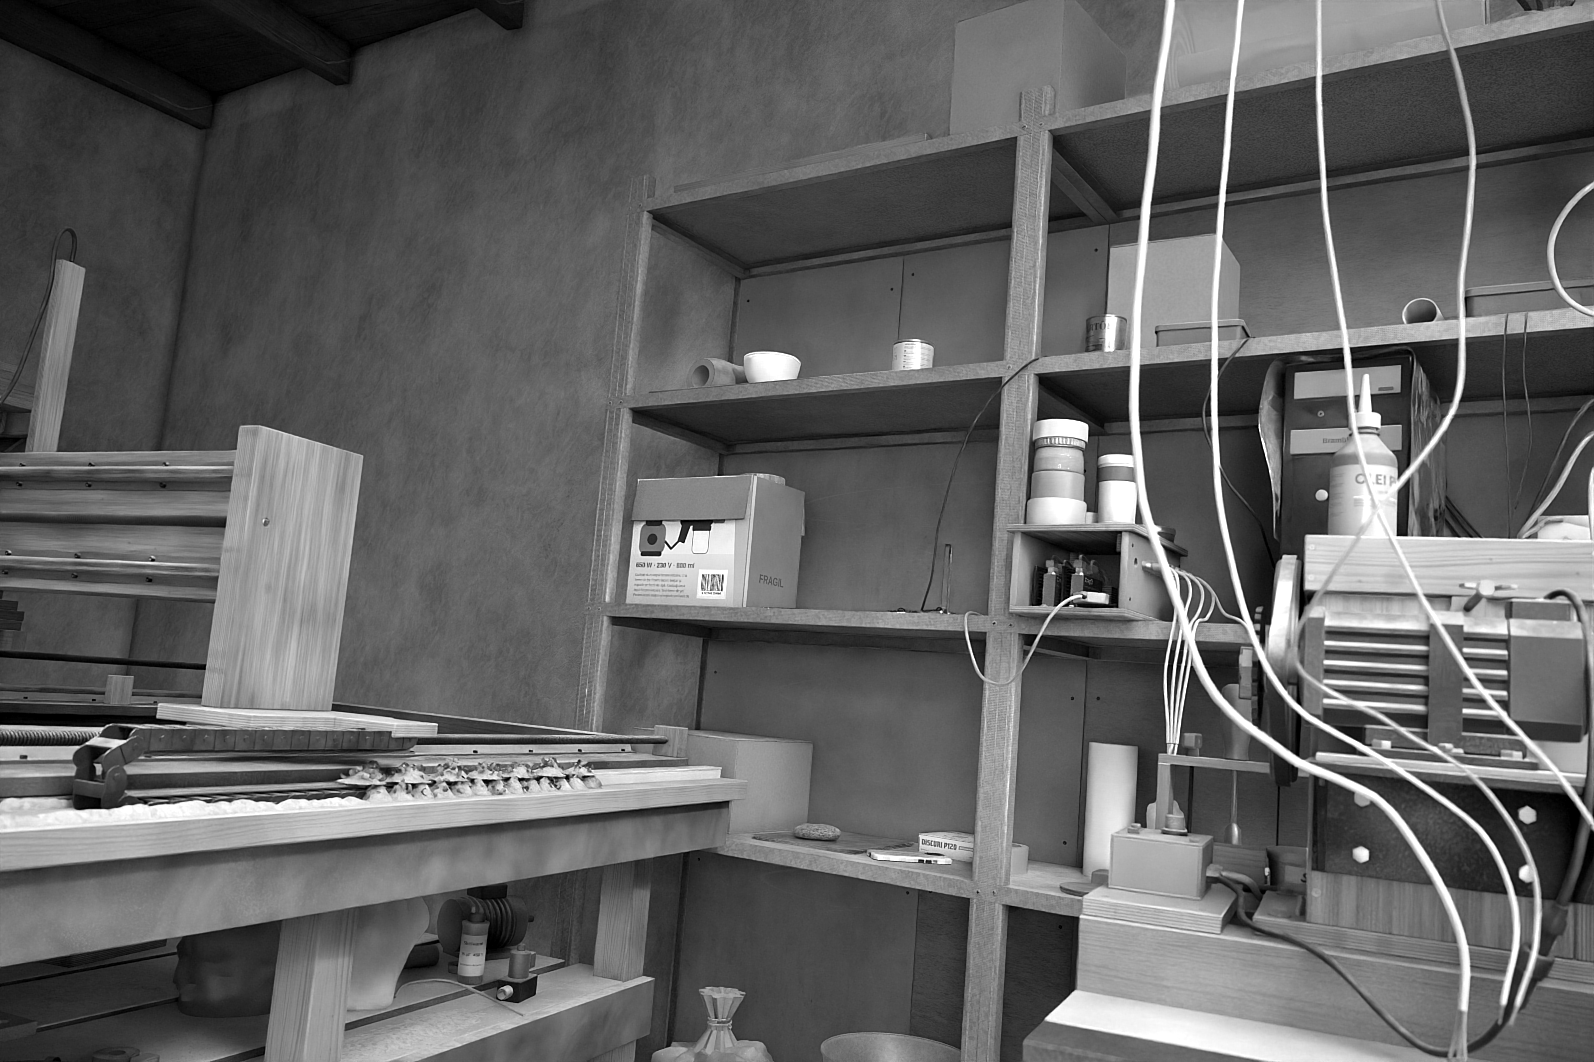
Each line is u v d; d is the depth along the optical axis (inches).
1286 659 41.56
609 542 107.33
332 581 66.17
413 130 161.66
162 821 46.65
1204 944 45.03
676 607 102.00
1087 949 46.66
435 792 62.58
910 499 110.18
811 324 119.22
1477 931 42.69
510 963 84.13
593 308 137.98
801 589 115.29
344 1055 68.98
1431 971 42.02
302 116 176.99
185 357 185.09
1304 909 47.94
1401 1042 42.07
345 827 55.25
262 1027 72.92
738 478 103.07
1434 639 38.91
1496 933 42.45
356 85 170.54
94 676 176.71
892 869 87.44
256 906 52.54
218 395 178.44
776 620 96.20
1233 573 29.43
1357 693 39.90
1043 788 99.32
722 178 110.14
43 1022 70.46
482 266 149.77
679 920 118.35
